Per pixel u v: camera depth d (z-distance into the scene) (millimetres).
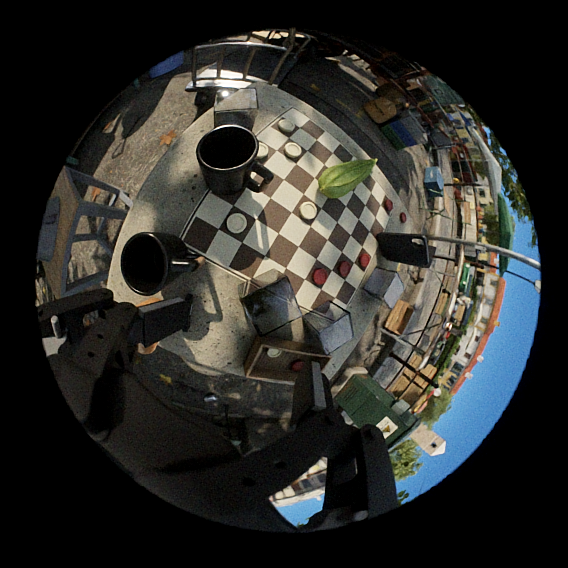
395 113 736
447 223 1940
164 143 556
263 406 1399
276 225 285
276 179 261
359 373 1648
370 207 351
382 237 358
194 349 283
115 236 599
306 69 556
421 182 1519
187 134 170
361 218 348
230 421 1327
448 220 1959
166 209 206
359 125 987
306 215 289
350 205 329
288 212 286
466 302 925
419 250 270
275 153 245
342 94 805
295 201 285
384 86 617
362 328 446
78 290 200
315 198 297
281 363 362
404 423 734
